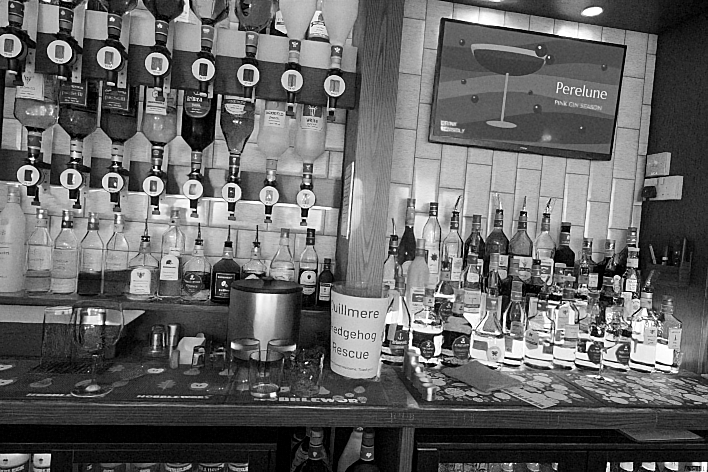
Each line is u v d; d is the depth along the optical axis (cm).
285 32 138.2
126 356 118.8
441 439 104.8
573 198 167.3
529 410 103.4
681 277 148.4
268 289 118.0
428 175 158.7
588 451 108.4
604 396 115.7
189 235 147.4
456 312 132.9
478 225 154.8
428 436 105.8
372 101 122.5
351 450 116.8
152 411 91.0
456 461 103.3
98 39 124.9
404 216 158.0
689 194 151.9
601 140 162.7
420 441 103.0
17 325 111.6
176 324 133.4
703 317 143.2
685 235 152.3
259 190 147.7
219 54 129.8
